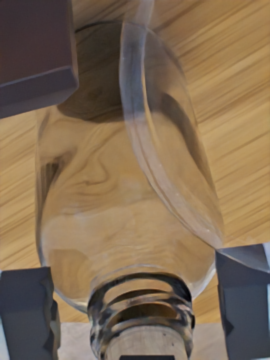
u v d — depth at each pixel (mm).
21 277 170
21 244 265
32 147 243
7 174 248
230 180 256
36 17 99
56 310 178
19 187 251
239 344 165
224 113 241
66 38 94
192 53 229
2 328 162
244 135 247
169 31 224
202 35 226
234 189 259
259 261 166
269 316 161
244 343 165
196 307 289
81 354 1422
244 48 229
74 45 96
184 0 219
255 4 221
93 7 218
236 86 236
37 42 95
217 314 292
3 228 260
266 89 238
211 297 286
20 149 243
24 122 238
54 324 175
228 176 255
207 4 220
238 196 260
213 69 232
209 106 240
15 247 265
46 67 90
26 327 162
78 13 219
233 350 165
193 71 232
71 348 1411
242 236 271
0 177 248
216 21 223
